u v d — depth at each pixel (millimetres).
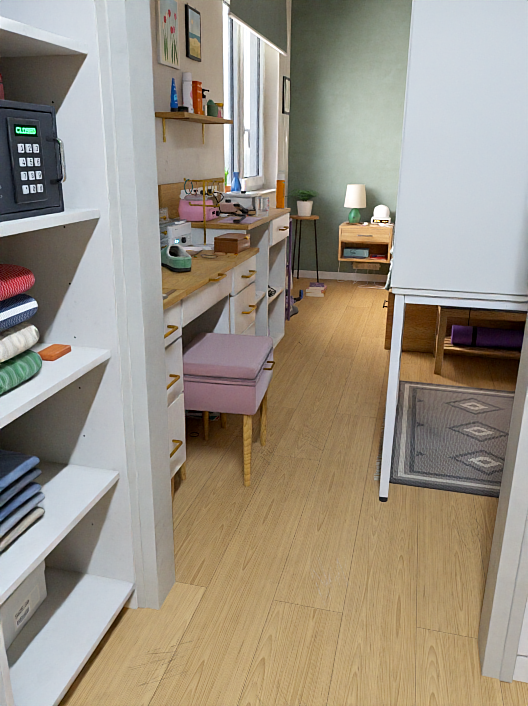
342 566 1789
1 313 1088
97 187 1273
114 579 1597
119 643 1502
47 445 1519
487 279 1790
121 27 1173
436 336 3562
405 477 2272
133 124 1233
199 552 1846
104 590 1557
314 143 5506
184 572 1757
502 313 3157
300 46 5288
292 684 1391
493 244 1756
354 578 1739
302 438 2587
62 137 1259
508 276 1773
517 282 1772
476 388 3140
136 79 1229
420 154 1732
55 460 1527
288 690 1375
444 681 1402
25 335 1161
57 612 1482
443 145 1710
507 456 1333
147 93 1283
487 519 2025
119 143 1245
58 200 1189
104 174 1260
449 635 1536
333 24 5170
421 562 1809
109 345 1384
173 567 1691
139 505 1519
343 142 5441
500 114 1651
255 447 2504
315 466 2357
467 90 1653
